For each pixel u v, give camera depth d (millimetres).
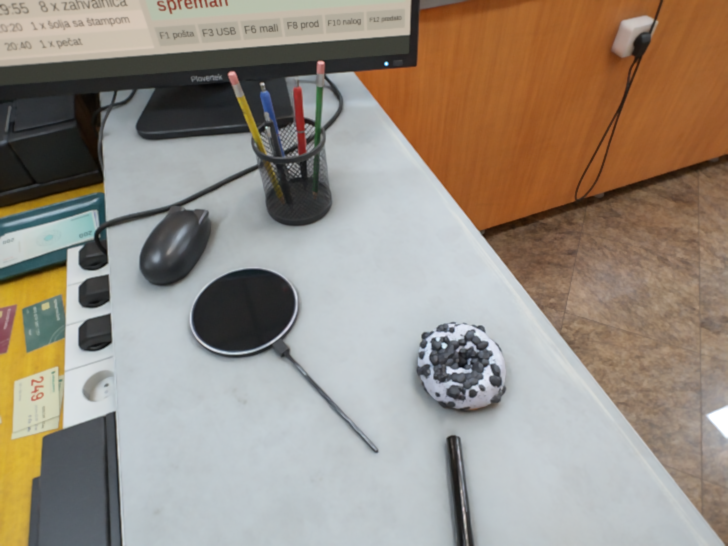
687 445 1276
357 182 622
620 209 1876
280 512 367
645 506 362
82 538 418
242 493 376
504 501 367
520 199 1678
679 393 1372
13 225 802
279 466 389
